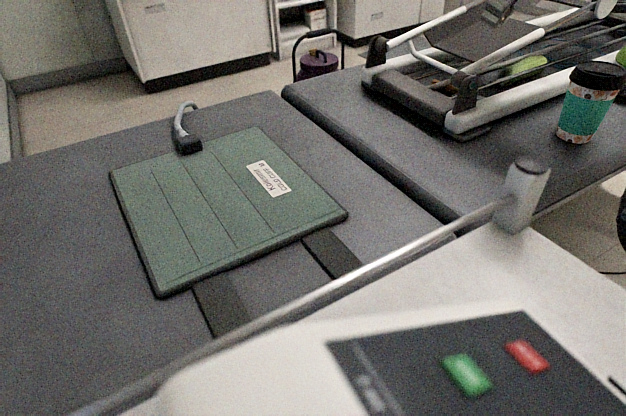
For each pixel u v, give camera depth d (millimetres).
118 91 2540
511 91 858
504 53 811
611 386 224
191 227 631
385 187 714
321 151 807
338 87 1025
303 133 861
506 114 849
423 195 709
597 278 346
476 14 983
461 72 771
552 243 378
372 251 601
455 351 195
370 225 643
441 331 205
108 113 2320
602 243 1453
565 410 190
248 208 659
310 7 3070
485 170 743
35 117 2312
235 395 146
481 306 243
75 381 464
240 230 621
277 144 809
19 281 579
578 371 222
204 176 729
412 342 189
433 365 181
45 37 2464
